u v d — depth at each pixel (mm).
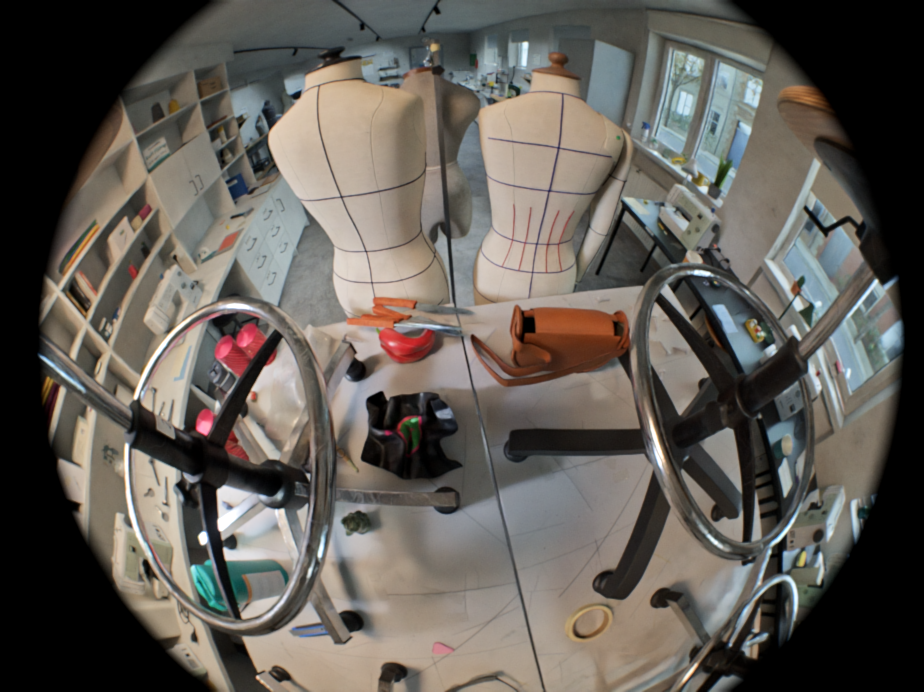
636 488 476
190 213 1304
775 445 672
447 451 530
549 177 529
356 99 333
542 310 512
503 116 438
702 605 271
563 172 513
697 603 281
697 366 627
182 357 909
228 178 1766
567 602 358
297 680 165
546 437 443
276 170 3953
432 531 446
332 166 426
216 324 1380
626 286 2161
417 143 451
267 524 414
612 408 574
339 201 504
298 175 436
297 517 371
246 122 2884
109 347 455
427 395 564
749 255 1132
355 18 1568
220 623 76
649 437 213
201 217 1472
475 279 888
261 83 2772
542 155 484
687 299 1848
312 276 2201
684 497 175
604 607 328
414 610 354
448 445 536
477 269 856
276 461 379
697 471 384
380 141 401
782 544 392
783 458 638
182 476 1030
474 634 326
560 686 219
